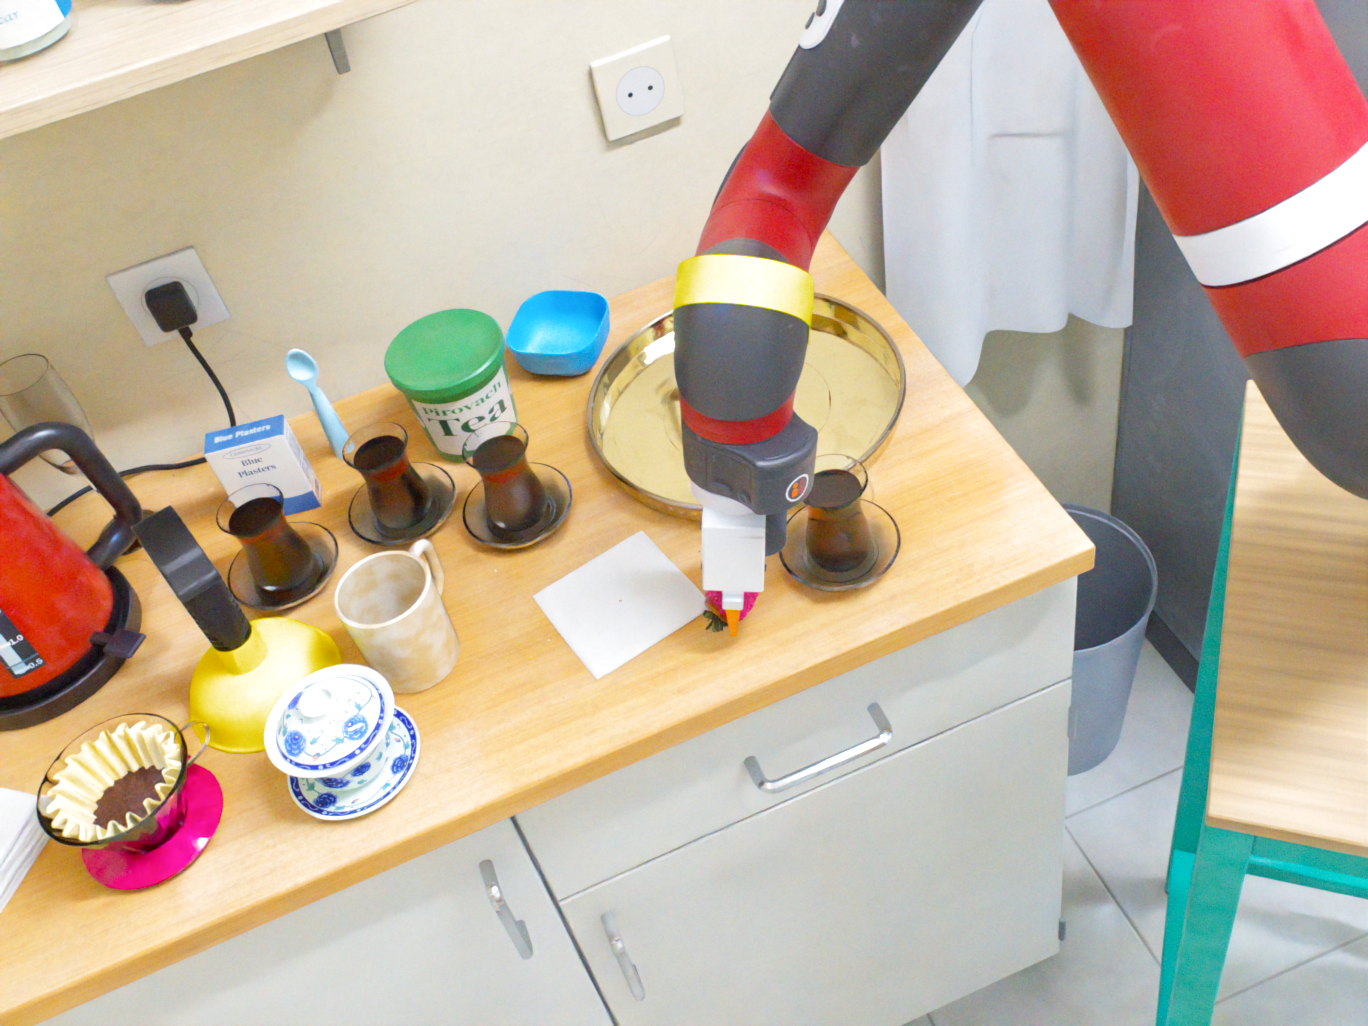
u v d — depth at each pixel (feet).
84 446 3.881
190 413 4.600
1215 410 5.549
